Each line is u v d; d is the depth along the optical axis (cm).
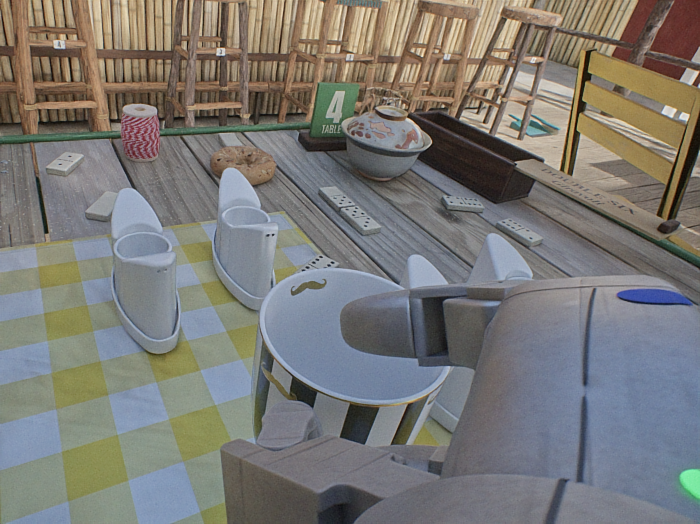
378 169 66.3
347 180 68.5
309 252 51.6
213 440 31.5
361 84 317.0
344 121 69.8
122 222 38.9
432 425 34.7
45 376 34.1
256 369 24.1
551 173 64.3
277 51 290.3
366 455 9.7
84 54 221.1
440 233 58.8
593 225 66.2
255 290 41.6
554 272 54.5
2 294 40.4
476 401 7.2
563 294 9.0
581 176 294.6
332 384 32.0
